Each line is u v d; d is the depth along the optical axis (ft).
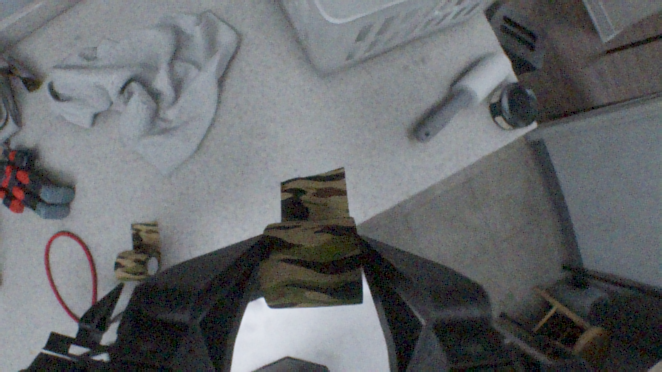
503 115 1.326
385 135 1.369
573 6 4.829
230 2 1.307
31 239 1.210
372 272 0.390
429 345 0.215
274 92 1.324
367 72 1.363
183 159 1.266
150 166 1.273
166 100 1.206
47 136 1.222
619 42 4.950
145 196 1.270
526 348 3.600
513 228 4.629
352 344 1.558
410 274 0.269
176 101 1.265
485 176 4.581
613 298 3.904
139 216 1.266
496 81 1.262
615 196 3.370
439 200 4.504
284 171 1.327
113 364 0.172
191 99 1.215
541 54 3.242
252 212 1.313
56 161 1.227
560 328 4.745
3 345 1.179
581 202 4.043
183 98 1.196
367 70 1.363
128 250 1.260
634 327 3.619
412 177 1.380
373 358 1.568
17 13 1.080
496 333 0.203
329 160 1.345
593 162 3.558
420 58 1.388
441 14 1.120
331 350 1.547
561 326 4.747
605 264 3.908
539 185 4.683
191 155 1.290
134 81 1.077
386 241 4.424
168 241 1.278
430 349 0.212
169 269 0.265
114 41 1.086
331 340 1.547
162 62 1.126
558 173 4.312
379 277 0.382
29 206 1.089
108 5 1.251
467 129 1.407
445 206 4.513
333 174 0.608
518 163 4.643
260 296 1.541
